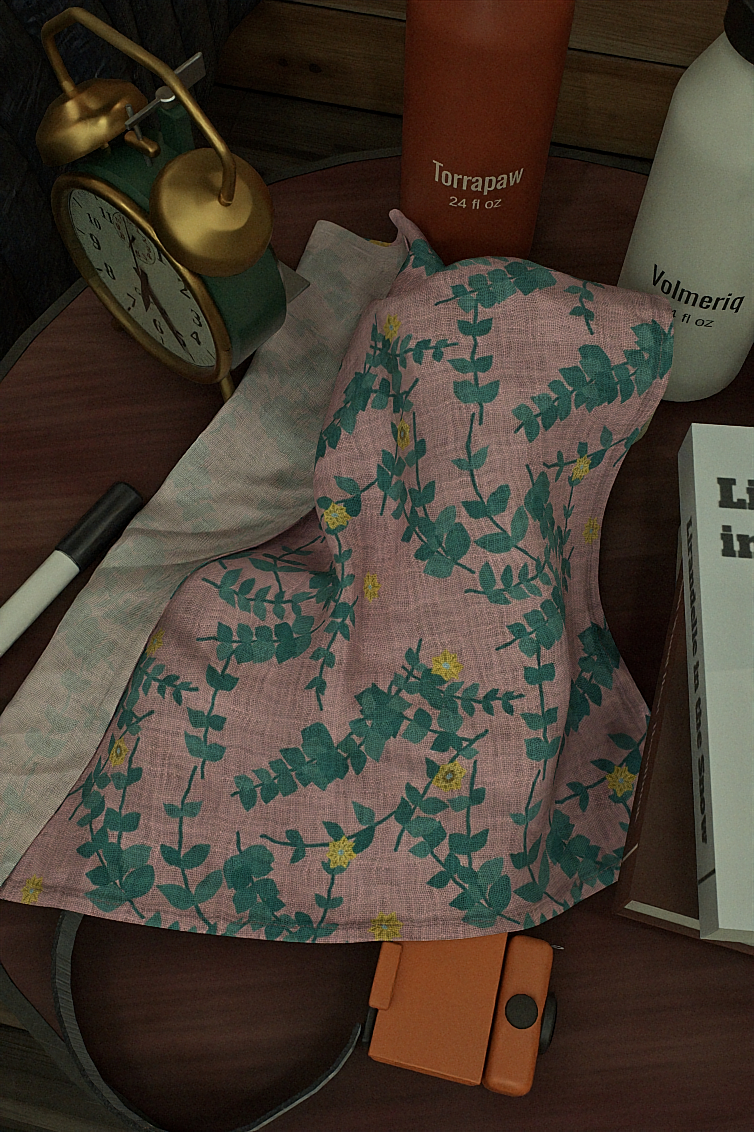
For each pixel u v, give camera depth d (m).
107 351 0.588
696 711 0.428
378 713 0.450
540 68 0.483
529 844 0.450
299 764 0.447
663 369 0.468
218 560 0.486
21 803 0.472
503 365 0.448
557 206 0.634
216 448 0.549
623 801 0.480
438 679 0.456
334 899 0.442
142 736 0.456
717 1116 0.427
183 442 0.562
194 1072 0.434
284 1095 0.430
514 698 0.449
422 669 0.458
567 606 0.497
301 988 0.448
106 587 0.508
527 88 0.489
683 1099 0.430
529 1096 0.430
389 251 0.609
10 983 0.448
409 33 0.491
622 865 0.439
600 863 0.469
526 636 0.452
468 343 0.453
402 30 1.332
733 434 0.467
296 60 1.407
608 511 0.545
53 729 0.485
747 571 0.439
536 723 0.447
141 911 0.440
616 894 0.435
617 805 0.479
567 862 0.467
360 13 1.332
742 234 0.463
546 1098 0.430
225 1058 0.436
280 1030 0.441
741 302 0.501
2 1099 0.935
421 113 0.514
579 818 0.477
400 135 1.433
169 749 0.455
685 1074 0.434
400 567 0.468
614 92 1.338
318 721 0.440
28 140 0.749
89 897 0.438
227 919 0.442
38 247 0.789
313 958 0.453
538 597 0.453
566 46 0.492
